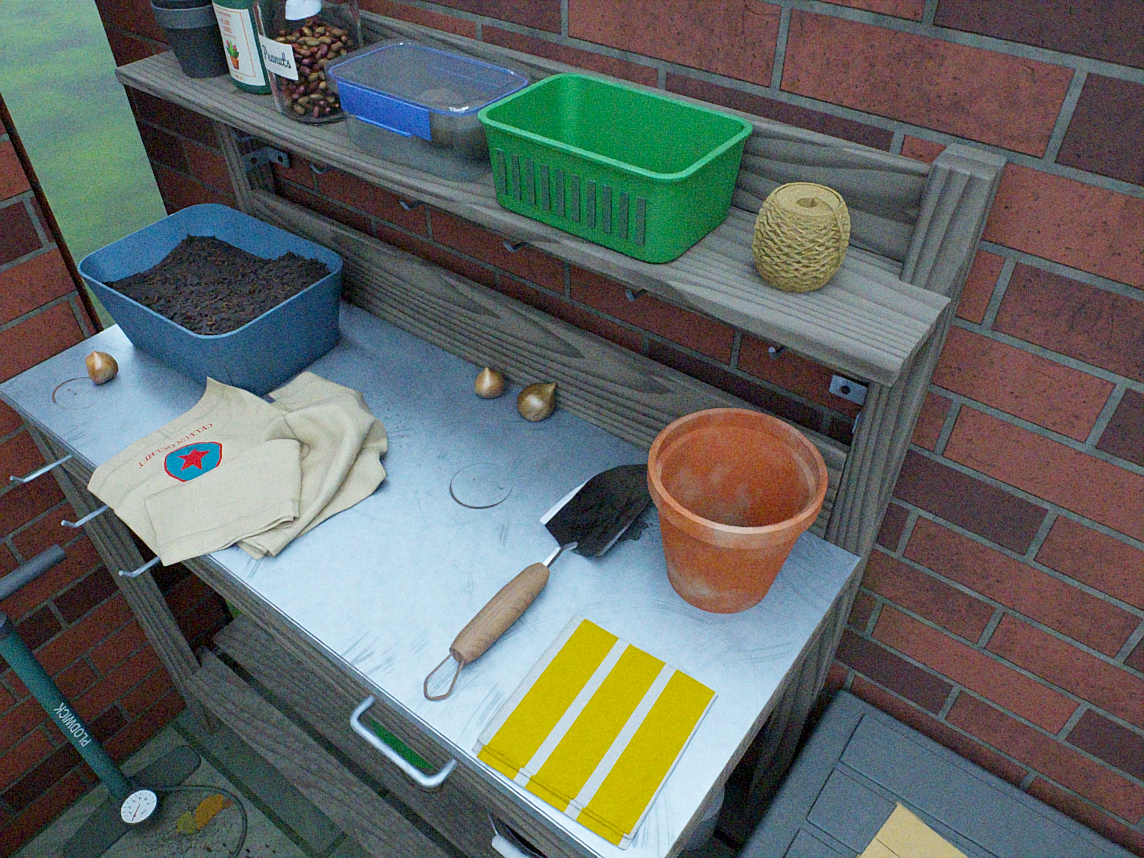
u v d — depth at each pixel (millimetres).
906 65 657
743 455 853
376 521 930
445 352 1150
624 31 791
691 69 770
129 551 1325
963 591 908
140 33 1294
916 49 646
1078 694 887
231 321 1044
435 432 1034
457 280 1060
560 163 703
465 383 1102
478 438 1026
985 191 618
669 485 836
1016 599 870
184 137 1382
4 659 1329
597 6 793
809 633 824
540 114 797
